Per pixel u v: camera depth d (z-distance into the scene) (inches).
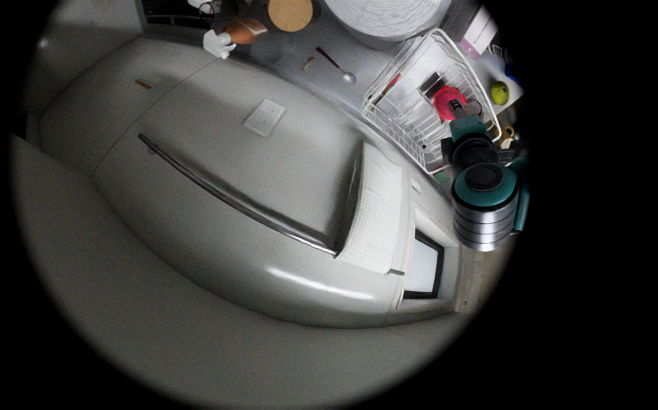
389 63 10.36
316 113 16.26
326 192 12.04
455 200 2.31
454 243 12.59
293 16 8.78
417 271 14.00
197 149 11.34
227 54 10.81
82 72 11.95
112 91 11.92
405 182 15.15
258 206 10.42
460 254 11.49
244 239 9.16
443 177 14.35
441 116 8.69
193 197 9.66
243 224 9.63
